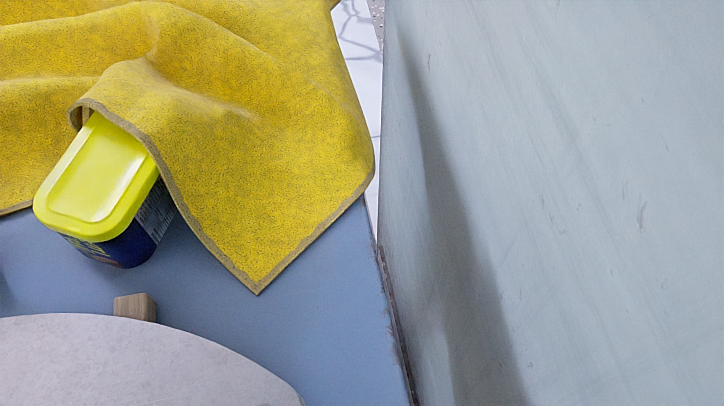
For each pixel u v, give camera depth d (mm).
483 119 340
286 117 374
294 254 325
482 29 314
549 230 270
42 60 387
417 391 896
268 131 364
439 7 393
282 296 315
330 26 423
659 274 186
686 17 153
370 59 1411
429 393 769
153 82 345
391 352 299
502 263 351
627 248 203
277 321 308
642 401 212
